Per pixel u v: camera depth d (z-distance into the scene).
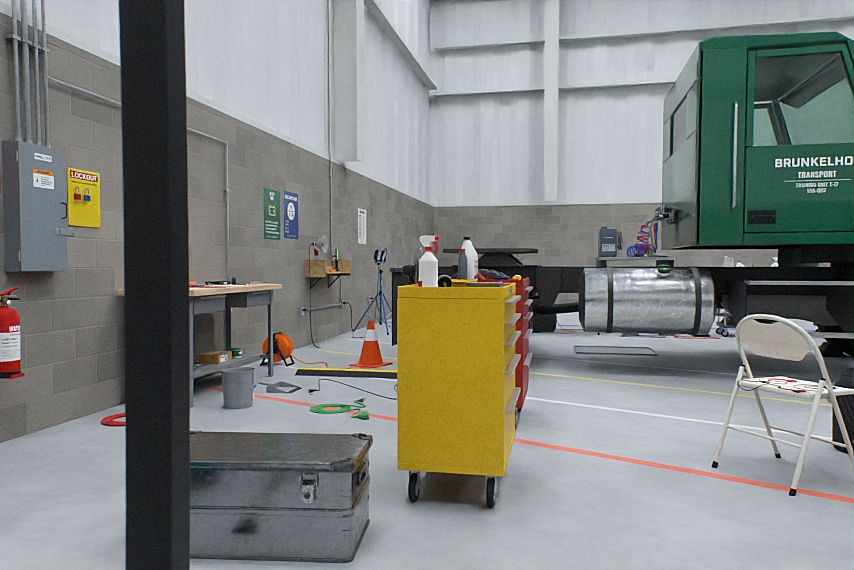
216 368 5.415
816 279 6.348
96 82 4.690
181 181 0.532
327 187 9.199
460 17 16.630
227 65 6.706
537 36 16.286
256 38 7.311
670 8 15.657
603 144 16.002
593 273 6.231
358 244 10.603
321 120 9.255
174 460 0.526
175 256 0.524
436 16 16.767
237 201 6.674
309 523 2.342
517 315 3.212
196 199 5.936
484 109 16.546
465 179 16.735
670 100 7.447
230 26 6.838
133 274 0.522
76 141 4.500
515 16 16.353
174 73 0.523
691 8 15.544
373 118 11.770
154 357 0.520
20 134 3.982
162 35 0.511
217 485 2.366
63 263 4.239
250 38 7.212
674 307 5.965
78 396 4.532
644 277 6.098
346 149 9.779
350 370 6.183
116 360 4.903
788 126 15.238
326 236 9.171
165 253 0.516
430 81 15.936
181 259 0.532
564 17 16.104
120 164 4.934
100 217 4.727
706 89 5.915
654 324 6.074
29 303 4.119
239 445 2.558
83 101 4.566
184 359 0.537
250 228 6.951
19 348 3.843
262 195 7.223
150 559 0.525
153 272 0.518
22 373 3.846
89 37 4.777
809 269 6.357
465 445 2.806
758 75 6.664
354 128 9.745
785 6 15.189
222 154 6.382
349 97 9.747
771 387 3.260
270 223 7.421
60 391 4.373
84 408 4.589
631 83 15.662
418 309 2.830
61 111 4.371
